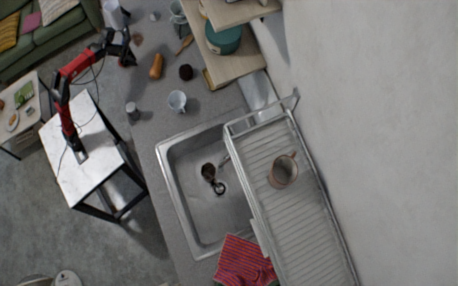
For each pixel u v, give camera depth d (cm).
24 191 225.1
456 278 41.9
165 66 158.2
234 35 106.1
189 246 134.1
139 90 154.1
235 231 153.5
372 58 53.4
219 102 153.4
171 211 138.5
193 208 156.0
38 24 220.4
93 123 154.3
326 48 68.8
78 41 266.1
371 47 52.4
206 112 151.8
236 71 110.0
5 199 221.8
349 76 63.7
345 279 92.1
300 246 95.0
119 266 214.0
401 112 50.0
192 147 159.2
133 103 141.3
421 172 48.6
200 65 158.8
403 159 53.4
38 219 219.5
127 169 159.3
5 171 228.8
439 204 44.9
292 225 96.8
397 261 63.9
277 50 97.6
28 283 143.9
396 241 62.7
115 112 246.9
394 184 58.7
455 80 34.2
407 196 54.9
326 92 76.6
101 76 255.8
